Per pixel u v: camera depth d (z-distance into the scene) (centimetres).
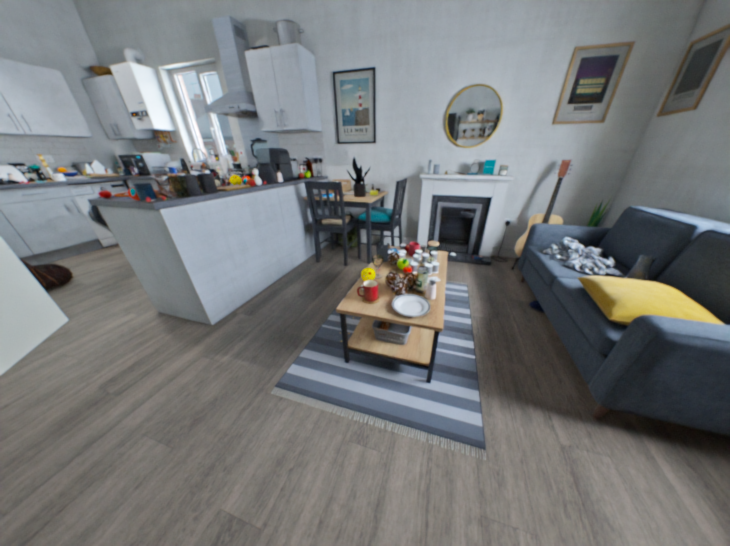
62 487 85.5
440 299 125.4
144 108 302.3
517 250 250.1
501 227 272.0
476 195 249.2
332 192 278.5
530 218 238.2
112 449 97.3
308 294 209.3
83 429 104.4
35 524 76.4
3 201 236.0
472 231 271.0
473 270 252.4
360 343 134.4
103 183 309.3
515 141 230.8
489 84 216.5
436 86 228.6
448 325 169.3
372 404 115.3
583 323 115.3
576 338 123.3
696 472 89.1
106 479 88.0
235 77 257.3
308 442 100.3
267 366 137.1
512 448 97.8
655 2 167.6
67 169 308.9
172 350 148.4
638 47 180.0
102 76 294.7
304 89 237.6
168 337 159.3
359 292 132.2
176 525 77.0
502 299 200.9
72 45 297.6
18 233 247.7
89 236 300.7
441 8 202.0
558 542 73.3
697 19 165.0
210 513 79.8
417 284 128.5
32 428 104.5
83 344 153.0
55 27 282.5
